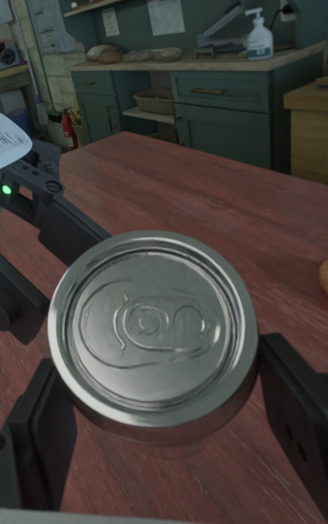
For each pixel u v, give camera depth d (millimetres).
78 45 2864
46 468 93
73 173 960
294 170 883
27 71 3901
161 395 97
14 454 88
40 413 97
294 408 80
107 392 104
